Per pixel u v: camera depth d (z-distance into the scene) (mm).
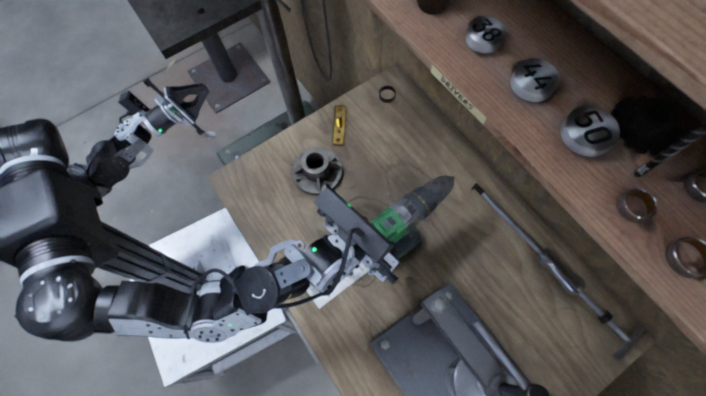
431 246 934
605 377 820
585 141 485
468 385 637
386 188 991
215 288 649
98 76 2247
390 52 1132
